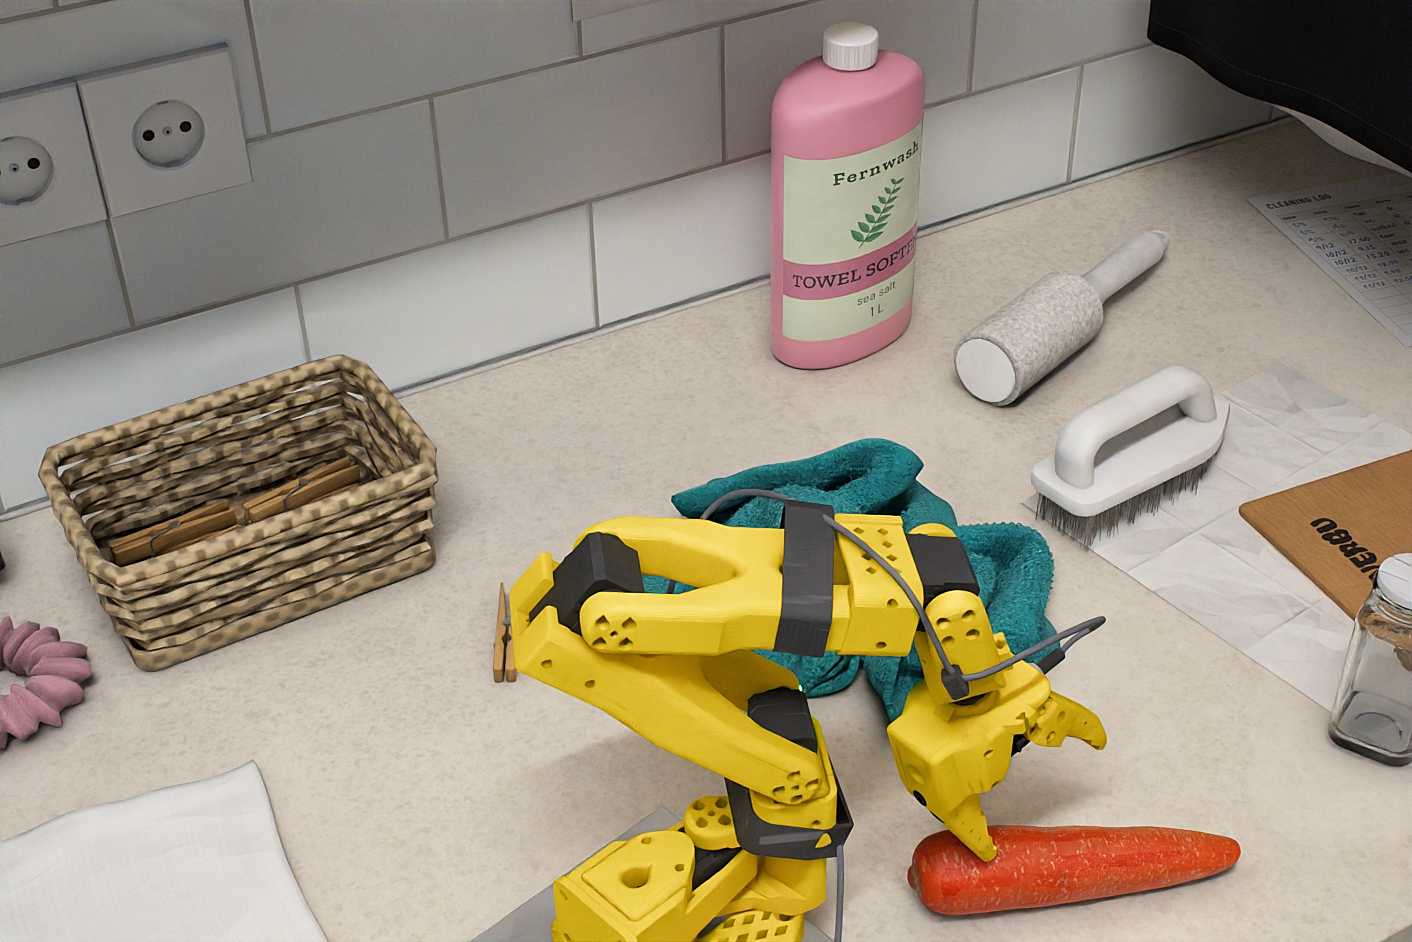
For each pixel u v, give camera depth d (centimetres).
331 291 117.0
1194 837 88.8
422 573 109.0
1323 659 101.9
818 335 122.7
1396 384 122.3
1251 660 102.1
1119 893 88.3
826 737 98.0
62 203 104.3
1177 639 103.5
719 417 120.7
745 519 106.5
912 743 78.4
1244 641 103.2
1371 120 113.2
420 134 114.1
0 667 102.3
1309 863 90.8
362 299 118.4
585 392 123.2
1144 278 133.1
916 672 99.6
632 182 123.8
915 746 78.3
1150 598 106.2
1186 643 103.2
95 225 107.0
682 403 122.0
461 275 121.1
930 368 124.7
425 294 120.5
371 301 118.8
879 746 97.5
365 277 117.6
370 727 99.2
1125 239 137.4
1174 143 147.3
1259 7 116.8
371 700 100.8
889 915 88.8
